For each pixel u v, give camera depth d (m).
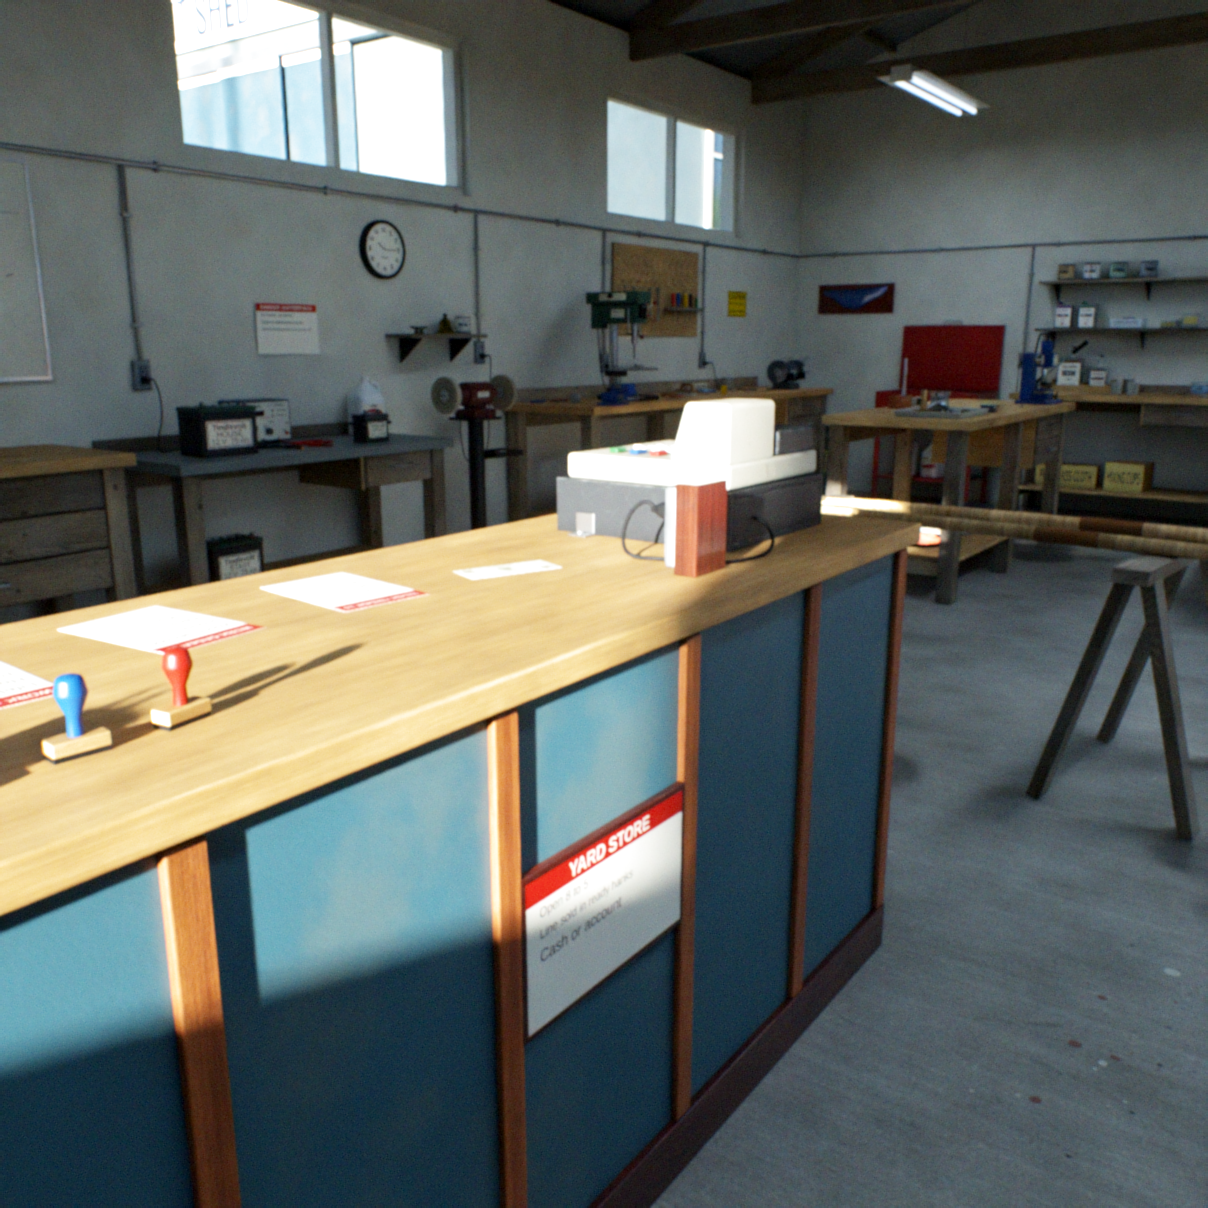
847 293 9.000
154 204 4.548
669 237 7.629
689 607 1.439
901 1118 1.805
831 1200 1.633
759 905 1.816
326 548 5.551
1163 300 7.730
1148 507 8.045
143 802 0.829
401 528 5.958
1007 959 2.270
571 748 1.309
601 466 1.939
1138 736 3.553
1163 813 2.973
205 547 4.313
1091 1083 1.891
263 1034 0.979
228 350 4.930
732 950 1.755
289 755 0.925
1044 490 6.725
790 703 1.804
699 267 8.038
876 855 2.246
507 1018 1.259
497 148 6.149
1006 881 2.598
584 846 1.339
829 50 7.920
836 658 1.936
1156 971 2.227
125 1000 0.859
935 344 8.688
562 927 1.324
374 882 1.067
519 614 1.399
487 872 1.210
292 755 0.926
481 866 1.200
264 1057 0.984
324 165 5.286
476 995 1.225
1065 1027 2.045
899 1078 1.903
